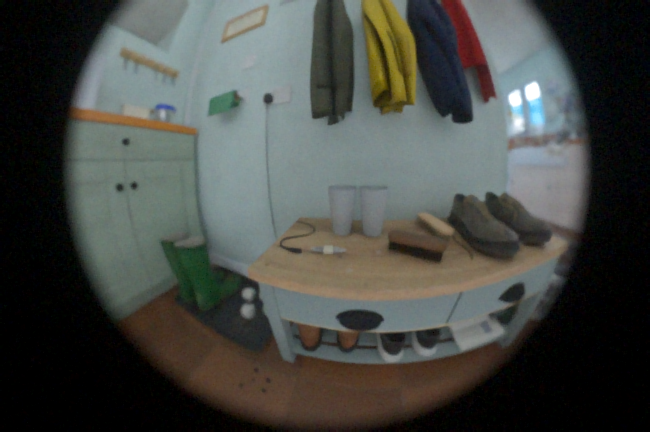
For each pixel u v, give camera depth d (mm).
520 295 123
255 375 204
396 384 175
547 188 702
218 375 164
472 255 235
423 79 474
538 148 823
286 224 636
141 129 377
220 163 699
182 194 606
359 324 199
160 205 475
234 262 705
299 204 619
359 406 127
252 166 657
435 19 317
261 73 634
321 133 589
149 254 368
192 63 757
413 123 519
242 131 663
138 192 369
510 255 165
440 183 506
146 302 285
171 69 606
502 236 193
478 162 466
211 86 707
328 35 454
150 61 451
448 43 314
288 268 273
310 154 601
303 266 283
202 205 749
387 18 400
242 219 685
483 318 236
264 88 633
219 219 722
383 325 213
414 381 168
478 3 633
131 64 350
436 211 512
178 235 476
